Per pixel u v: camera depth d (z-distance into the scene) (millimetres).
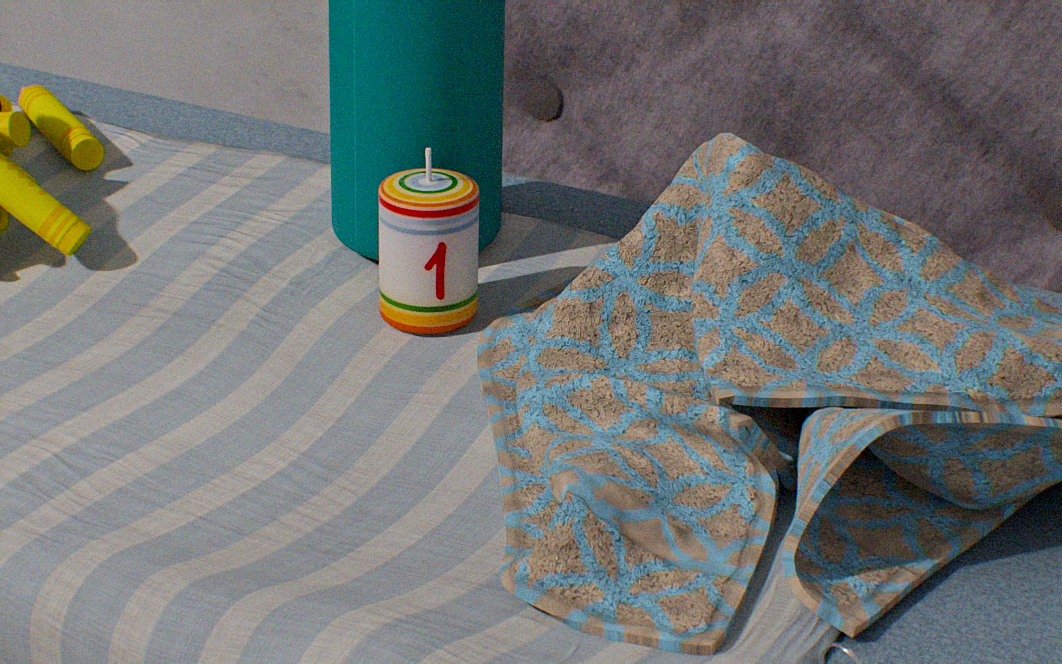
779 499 861
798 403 852
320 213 1070
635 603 796
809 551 815
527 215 1071
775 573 819
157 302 996
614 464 844
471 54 982
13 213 1013
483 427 907
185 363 951
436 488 869
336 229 1030
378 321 981
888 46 1274
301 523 848
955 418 802
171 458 888
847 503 849
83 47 1806
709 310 880
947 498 842
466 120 993
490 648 778
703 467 858
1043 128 1241
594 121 1368
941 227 1283
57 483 872
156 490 868
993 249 1278
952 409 863
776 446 864
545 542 803
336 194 1023
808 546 818
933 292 907
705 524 837
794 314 885
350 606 790
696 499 847
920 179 1278
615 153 1366
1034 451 821
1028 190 1266
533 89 1393
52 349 961
